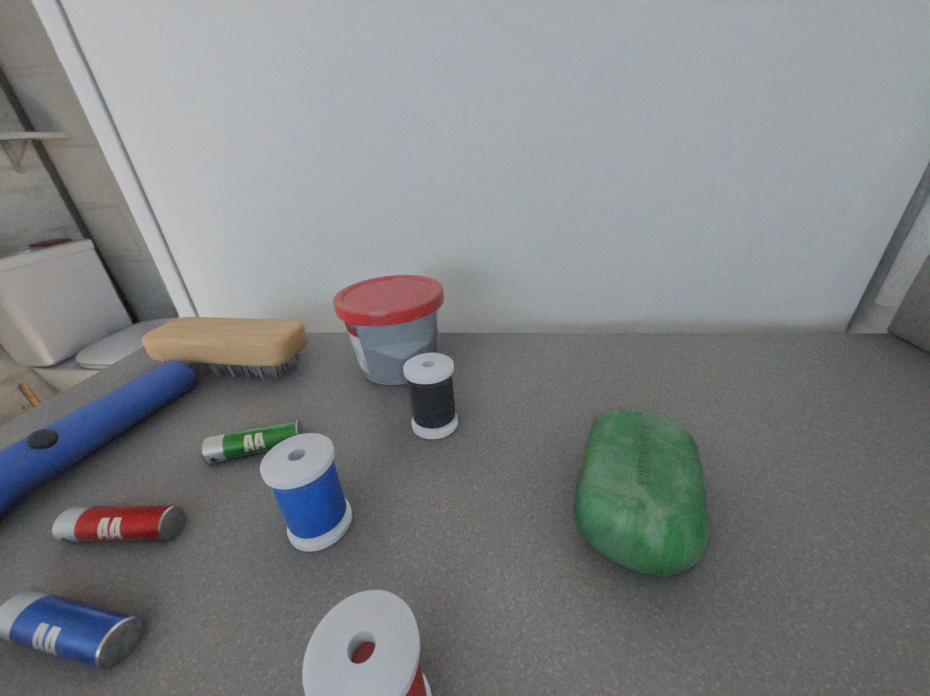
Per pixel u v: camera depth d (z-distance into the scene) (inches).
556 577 5.85
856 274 12.78
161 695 4.91
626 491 5.65
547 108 11.60
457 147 12.42
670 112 11.28
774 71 10.56
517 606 5.53
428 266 14.52
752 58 10.49
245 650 5.27
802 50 10.29
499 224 13.43
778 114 11.00
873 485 6.96
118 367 12.69
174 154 13.71
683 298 13.88
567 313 14.73
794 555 5.94
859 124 10.89
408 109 12.08
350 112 12.33
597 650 5.01
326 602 5.74
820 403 8.97
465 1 10.65
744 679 4.68
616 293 14.10
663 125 11.45
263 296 16.10
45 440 7.92
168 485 7.99
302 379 11.31
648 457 6.20
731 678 4.69
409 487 7.53
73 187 62.86
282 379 11.38
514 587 5.76
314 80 12.04
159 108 13.03
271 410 10.06
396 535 6.63
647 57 10.74
